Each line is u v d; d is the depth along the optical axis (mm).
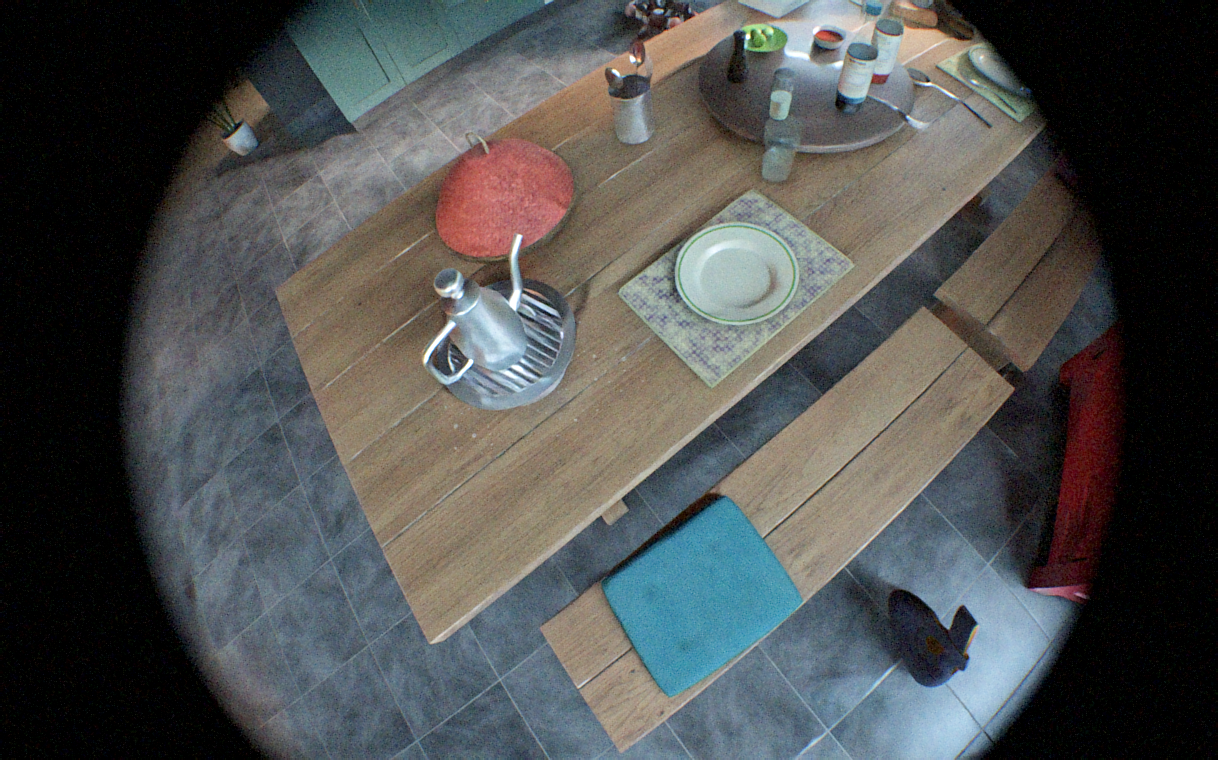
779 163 888
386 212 1005
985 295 1044
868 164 858
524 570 668
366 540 1500
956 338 1015
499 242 868
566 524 683
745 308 758
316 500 1584
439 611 660
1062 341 1395
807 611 1235
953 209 794
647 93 870
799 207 839
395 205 1009
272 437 1718
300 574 1486
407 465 757
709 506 936
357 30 1972
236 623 1446
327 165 2349
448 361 722
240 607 1468
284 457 1674
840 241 799
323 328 902
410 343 851
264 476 1656
